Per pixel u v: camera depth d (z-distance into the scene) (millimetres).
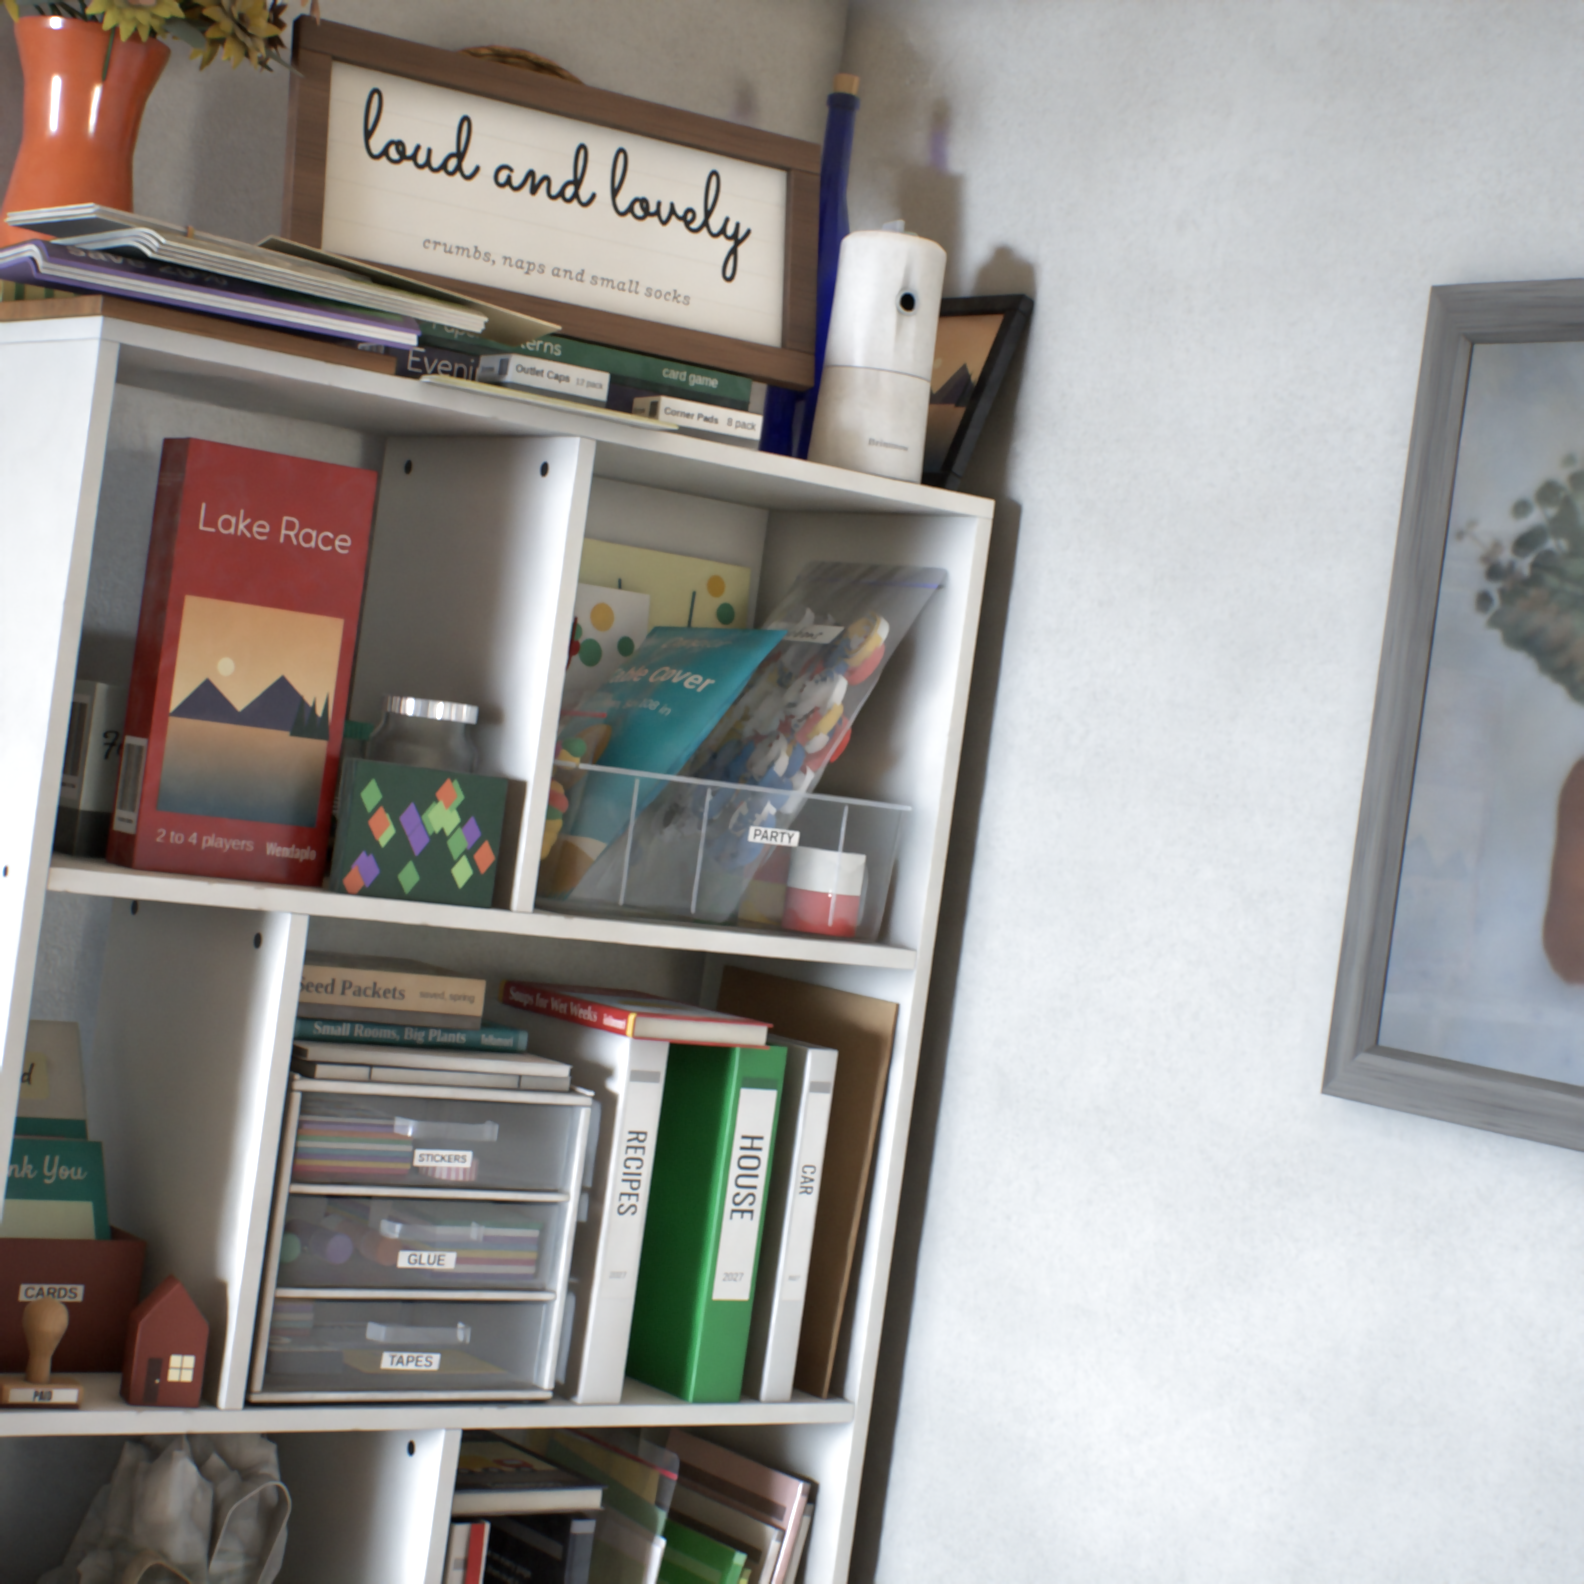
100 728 2424
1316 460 2479
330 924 2779
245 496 2382
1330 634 2448
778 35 2976
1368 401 2442
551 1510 2566
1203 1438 2465
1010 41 2825
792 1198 2669
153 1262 2477
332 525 2425
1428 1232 2311
